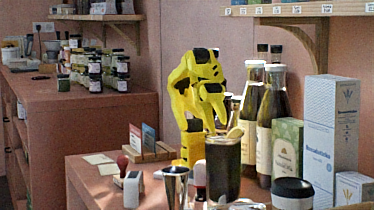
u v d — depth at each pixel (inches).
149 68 104.76
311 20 50.54
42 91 104.05
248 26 66.26
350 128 35.23
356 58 48.16
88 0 116.38
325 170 35.99
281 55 59.59
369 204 31.56
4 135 173.95
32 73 136.28
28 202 128.61
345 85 34.63
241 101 46.97
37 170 94.10
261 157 43.79
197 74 41.54
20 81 120.16
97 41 146.18
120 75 99.17
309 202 31.68
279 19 49.27
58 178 95.65
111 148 98.47
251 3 49.52
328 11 37.34
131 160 53.05
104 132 97.56
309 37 50.96
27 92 102.98
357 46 47.94
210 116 41.63
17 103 129.74
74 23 175.88
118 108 97.91
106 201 41.88
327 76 36.84
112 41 130.70
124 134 99.02
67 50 119.42
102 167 50.82
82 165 51.94
